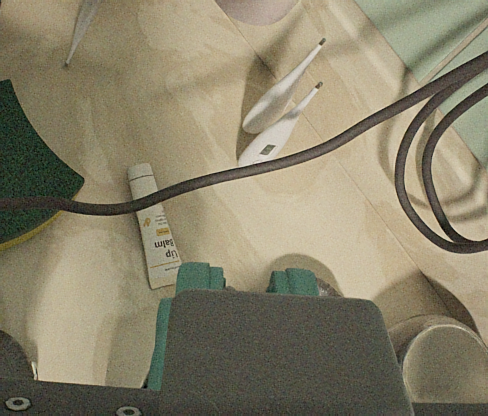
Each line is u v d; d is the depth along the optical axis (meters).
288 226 0.627
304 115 0.657
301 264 0.620
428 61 0.555
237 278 0.602
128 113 0.617
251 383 0.119
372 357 0.128
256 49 0.659
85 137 0.601
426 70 0.560
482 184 0.565
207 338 0.130
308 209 0.636
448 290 0.631
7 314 0.546
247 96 0.651
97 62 0.622
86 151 0.598
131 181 0.586
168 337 0.133
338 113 0.626
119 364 0.558
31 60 0.607
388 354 0.130
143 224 0.582
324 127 0.646
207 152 0.626
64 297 0.561
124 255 0.583
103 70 0.622
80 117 0.605
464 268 0.606
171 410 0.114
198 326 0.133
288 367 0.124
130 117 0.616
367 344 0.132
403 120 0.579
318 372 0.123
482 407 0.159
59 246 0.571
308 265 0.621
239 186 0.625
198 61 0.648
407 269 0.645
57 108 0.602
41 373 0.541
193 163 0.620
